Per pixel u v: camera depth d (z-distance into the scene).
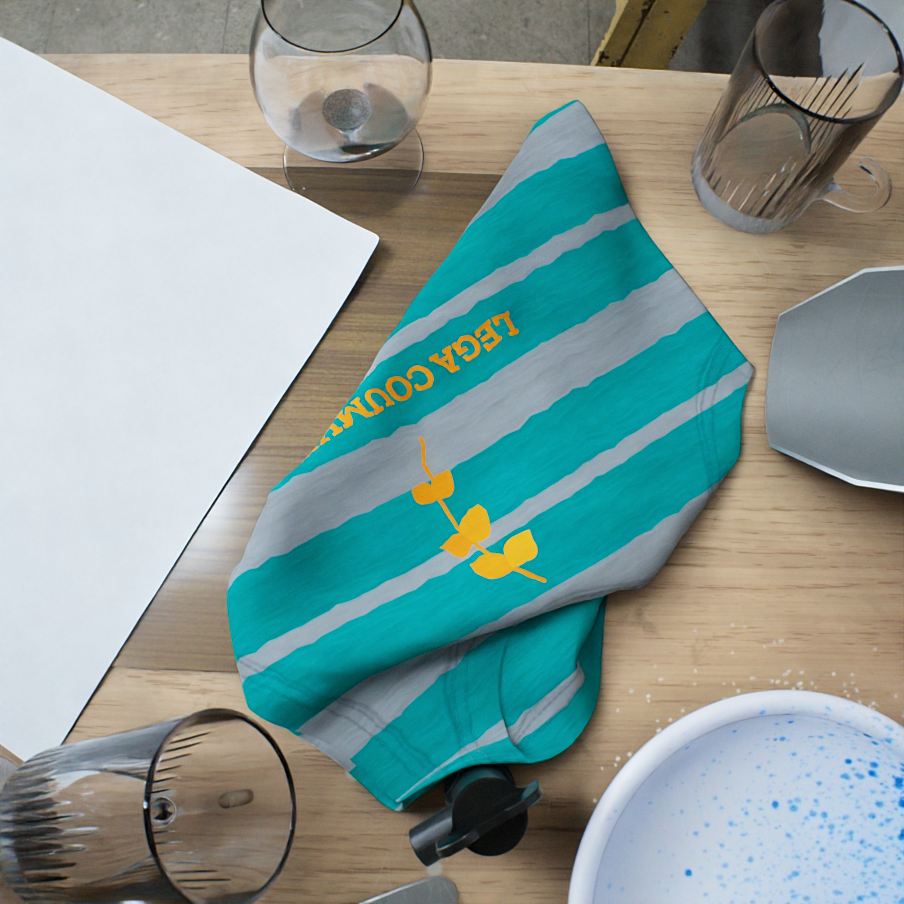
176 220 0.411
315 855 0.350
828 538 0.386
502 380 0.386
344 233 0.407
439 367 0.385
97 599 0.369
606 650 0.373
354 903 0.346
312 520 0.356
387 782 0.353
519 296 0.391
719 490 0.390
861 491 0.392
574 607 0.360
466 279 0.386
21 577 0.370
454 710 0.361
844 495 0.391
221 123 0.426
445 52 1.455
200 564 0.375
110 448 0.384
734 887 0.343
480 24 1.470
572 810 0.357
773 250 0.418
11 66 0.431
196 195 0.414
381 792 0.352
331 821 0.353
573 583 0.354
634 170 0.426
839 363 0.401
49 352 0.394
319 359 0.397
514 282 0.390
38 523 0.376
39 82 0.429
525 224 0.391
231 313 0.401
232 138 0.424
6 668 0.361
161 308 0.400
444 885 0.347
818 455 0.378
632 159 0.427
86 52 1.439
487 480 0.380
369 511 0.364
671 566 0.382
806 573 0.382
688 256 0.416
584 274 0.394
